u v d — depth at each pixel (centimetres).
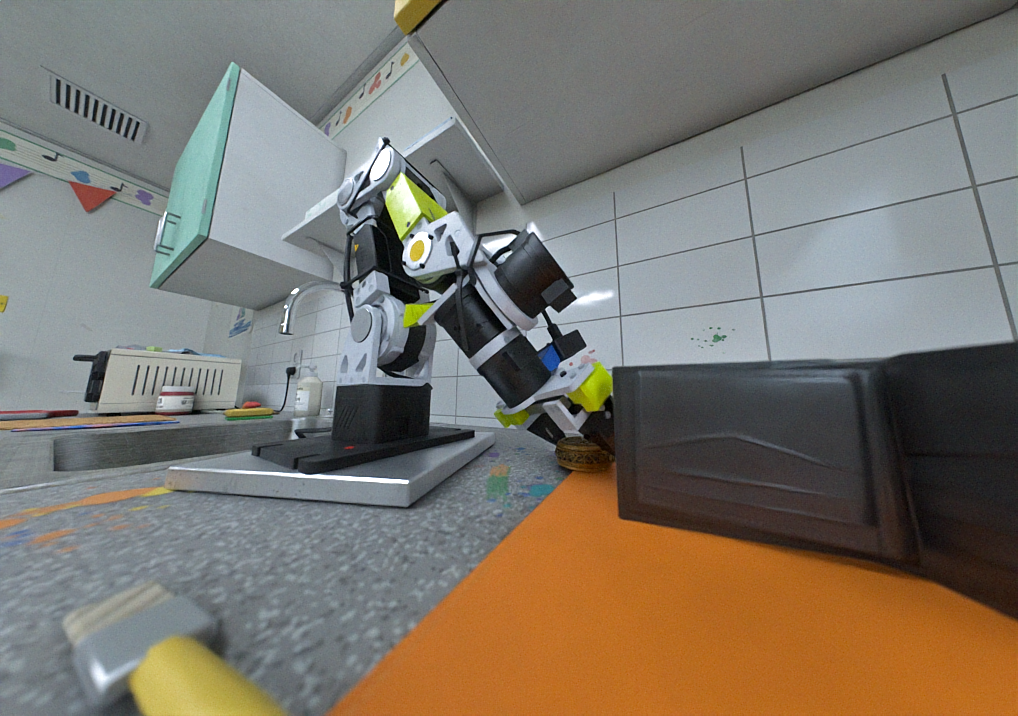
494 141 45.0
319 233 80.3
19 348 129.8
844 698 5.8
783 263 35.7
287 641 7.5
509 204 62.4
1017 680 6.2
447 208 69.4
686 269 41.4
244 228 79.6
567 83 36.5
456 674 6.3
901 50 33.0
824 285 33.5
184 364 89.3
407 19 30.4
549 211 56.6
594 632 7.4
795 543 11.3
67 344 140.6
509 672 6.3
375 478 16.7
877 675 6.3
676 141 44.9
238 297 118.2
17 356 129.3
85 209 145.7
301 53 103.8
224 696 5.1
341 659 7.0
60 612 8.4
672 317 41.5
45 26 96.2
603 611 8.1
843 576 9.7
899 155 31.7
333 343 93.0
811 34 31.5
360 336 25.4
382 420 24.2
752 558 10.7
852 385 10.4
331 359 92.2
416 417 27.7
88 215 148.2
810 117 37.1
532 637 7.2
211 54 104.1
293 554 11.5
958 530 8.7
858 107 34.0
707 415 12.4
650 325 42.9
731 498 11.7
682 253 42.0
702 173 42.0
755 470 11.4
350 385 27.8
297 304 54.6
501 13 29.8
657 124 42.1
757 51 33.1
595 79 36.1
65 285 141.1
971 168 28.9
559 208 55.4
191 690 5.3
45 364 135.2
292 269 91.4
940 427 9.0
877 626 7.6
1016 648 6.9
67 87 115.3
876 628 7.5
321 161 100.3
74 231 144.2
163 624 7.1
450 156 54.2
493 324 21.0
